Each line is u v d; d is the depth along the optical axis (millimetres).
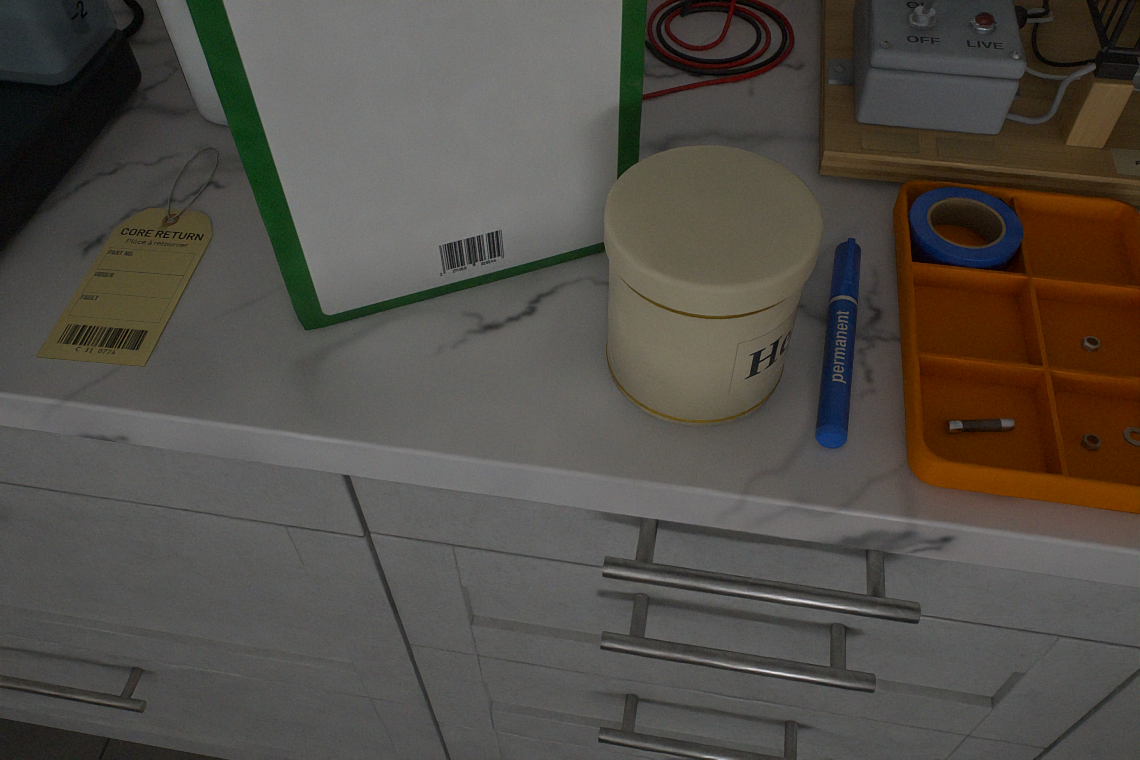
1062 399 464
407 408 472
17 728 1294
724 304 388
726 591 518
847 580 566
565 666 746
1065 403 463
